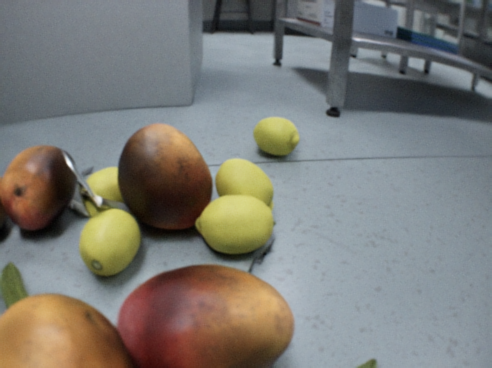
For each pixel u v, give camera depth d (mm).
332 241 403
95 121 765
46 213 369
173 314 188
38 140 684
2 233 395
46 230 410
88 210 353
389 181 527
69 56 716
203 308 193
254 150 616
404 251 379
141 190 353
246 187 404
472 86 1437
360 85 1098
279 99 889
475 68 715
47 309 155
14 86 740
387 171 557
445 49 944
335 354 264
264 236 357
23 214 346
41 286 322
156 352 176
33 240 389
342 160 588
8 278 279
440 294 309
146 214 367
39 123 787
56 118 809
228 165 423
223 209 356
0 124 807
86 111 819
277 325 207
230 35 2310
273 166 565
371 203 472
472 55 1040
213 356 178
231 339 185
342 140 665
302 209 461
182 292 203
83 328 157
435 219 432
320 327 293
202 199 388
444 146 672
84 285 333
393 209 458
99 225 320
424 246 383
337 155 605
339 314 305
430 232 407
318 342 278
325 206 467
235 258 381
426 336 263
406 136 706
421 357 242
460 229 407
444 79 1535
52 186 367
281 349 209
